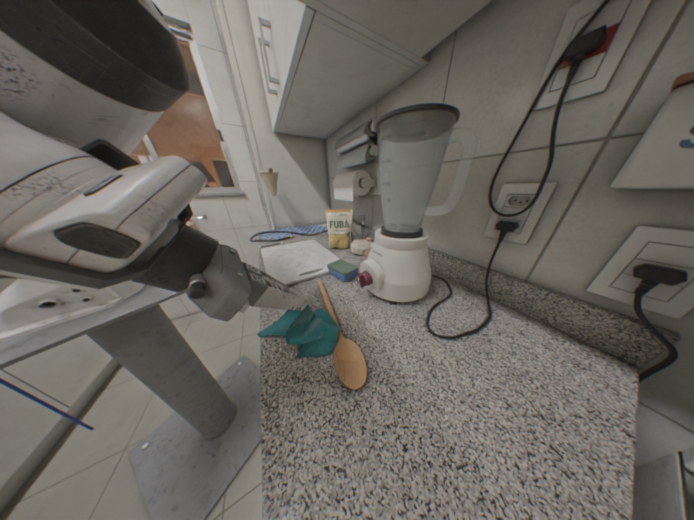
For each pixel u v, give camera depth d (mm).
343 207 1052
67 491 642
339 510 138
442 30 328
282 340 294
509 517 134
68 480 667
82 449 747
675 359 211
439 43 386
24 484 659
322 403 207
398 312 357
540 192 281
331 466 160
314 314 339
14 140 79
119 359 476
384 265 363
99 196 79
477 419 191
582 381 227
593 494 144
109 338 441
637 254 231
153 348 510
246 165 1343
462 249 450
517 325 320
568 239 286
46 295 353
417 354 266
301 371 244
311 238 895
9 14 76
